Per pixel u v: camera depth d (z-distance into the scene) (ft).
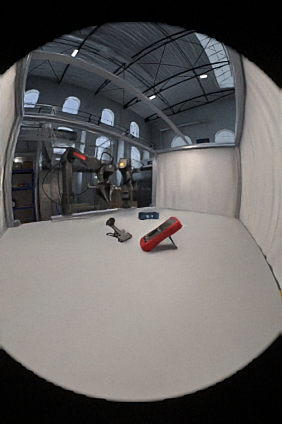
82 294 0.483
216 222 2.095
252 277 0.432
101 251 1.015
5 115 0.430
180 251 1.020
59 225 1.724
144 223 2.071
